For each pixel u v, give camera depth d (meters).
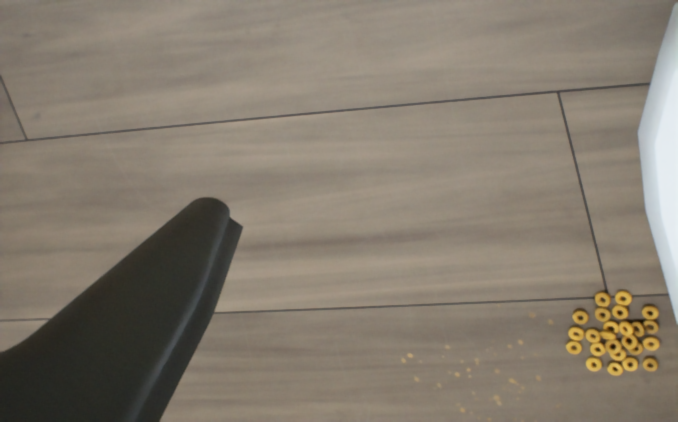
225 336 1.452
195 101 1.319
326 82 1.270
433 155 1.277
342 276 1.373
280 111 1.298
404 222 1.321
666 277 0.329
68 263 1.463
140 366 0.077
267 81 1.286
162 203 1.389
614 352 1.318
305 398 1.464
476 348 1.371
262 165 1.334
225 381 1.484
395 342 1.395
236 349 1.457
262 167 1.335
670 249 0.321
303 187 1.333
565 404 1.375
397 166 1.293
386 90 1.257
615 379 1.344
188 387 1.503
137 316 0.080
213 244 0.092
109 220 1.419
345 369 1.430
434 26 1.212
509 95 1.225
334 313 1.398
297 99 1.287
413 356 1.398
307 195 1.337
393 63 1.241
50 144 1.392
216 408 1.507
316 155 1.311
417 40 1.223
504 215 1.287
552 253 1.293
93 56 1.325
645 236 1.257
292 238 1.367
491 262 1.317
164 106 1.331
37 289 1.493
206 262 0.090
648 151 0.312
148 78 1.320
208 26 1.274
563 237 1.281
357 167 1.306
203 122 1.328
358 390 1.439
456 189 1.288
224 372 1.478
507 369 1.374
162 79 1.317
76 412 0.070
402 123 1.269
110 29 1.305
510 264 1.312
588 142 1.226
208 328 1.453
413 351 1.394
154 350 0.079
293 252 1.375
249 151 1.330
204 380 1.491
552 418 1.388
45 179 1.415
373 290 1.371
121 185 1.392
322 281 1.382
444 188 1.291
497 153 1.257
